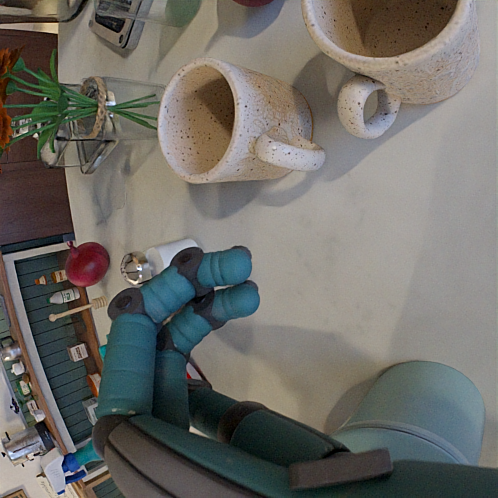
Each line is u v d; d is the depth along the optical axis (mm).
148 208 402
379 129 175
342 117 151
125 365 77
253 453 67
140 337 86
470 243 179
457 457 121
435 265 196
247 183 290
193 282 102
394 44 178
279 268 283
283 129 206
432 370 192
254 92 181
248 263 100
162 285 98
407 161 197
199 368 394
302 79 234
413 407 159
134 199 421
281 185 266
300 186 255
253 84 184
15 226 1770
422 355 210
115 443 54
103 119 278
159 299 97
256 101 182
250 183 287
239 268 98
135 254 294
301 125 221
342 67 211
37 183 1891
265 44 248
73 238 2480
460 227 181
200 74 207
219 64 176
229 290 108
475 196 172
